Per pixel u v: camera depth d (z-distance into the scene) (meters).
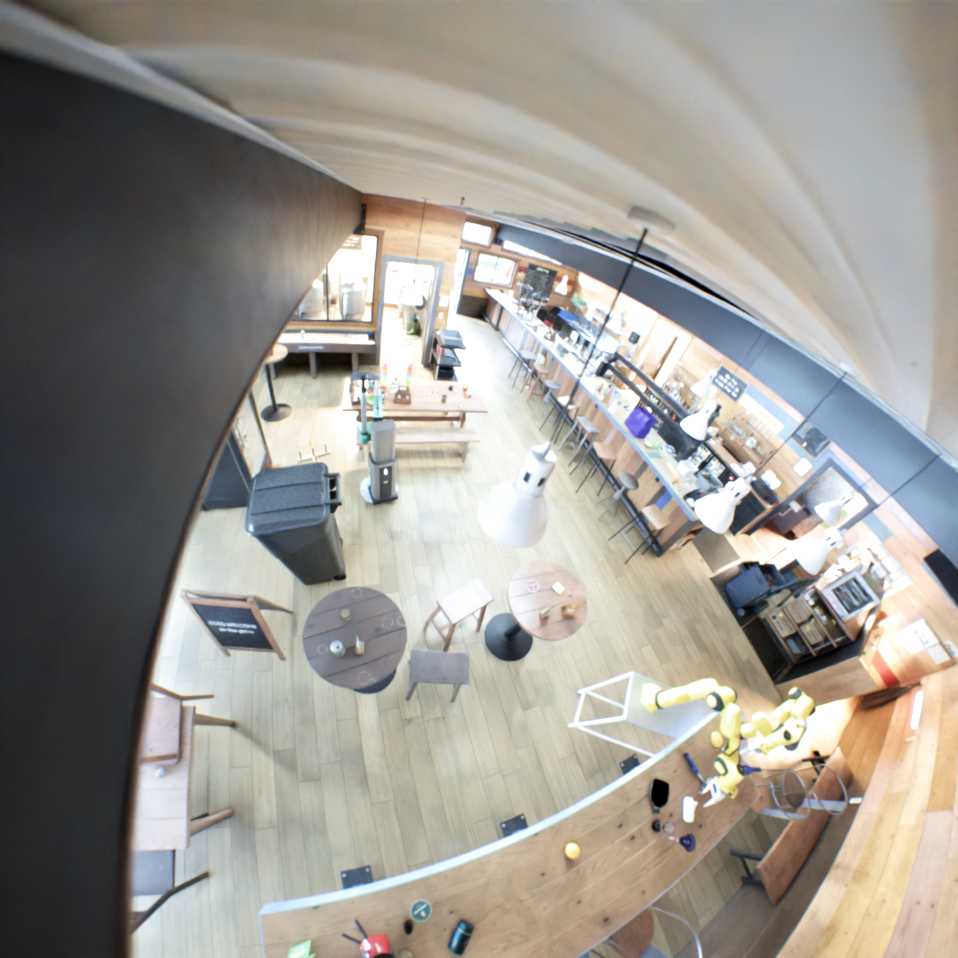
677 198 0.261
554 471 4.998
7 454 0.097
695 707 1.882
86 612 0.148
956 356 0.176
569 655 2.935
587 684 2.744
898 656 2.622
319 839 1.415
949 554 1.150
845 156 0.084
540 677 2.716
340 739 1.953
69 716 0.110
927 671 2.226
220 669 1.996
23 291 0.093
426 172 0.691
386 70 0.139
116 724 0.147
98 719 0.132
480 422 5.452
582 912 0.877
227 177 0.317
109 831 0.101
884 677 2.740
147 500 0.243
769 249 0.310
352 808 1.627
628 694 1.915
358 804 1.658
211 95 0.194
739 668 3.133
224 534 2.834
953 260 0.079
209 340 0.367
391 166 0.655
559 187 0.538
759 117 0.096
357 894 0.810
